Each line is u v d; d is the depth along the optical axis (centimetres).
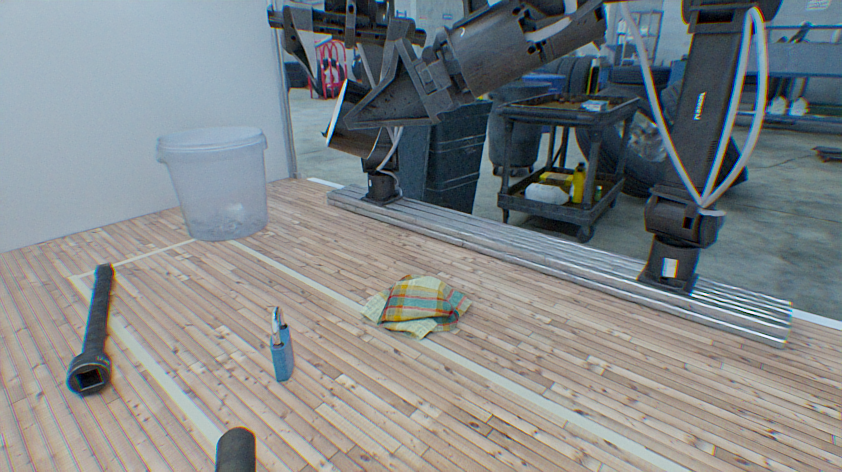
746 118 763.1
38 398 45.6
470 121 265.7
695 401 44.4
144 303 63.4
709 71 48.4
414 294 59.5
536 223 306.2
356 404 44.9
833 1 837.8
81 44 82.0
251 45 108.4
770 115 647.6
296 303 63.1
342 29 45.8
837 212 319.9
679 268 58.3
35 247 82.6
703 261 248.4
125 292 66.4
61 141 83.4
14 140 77.8
